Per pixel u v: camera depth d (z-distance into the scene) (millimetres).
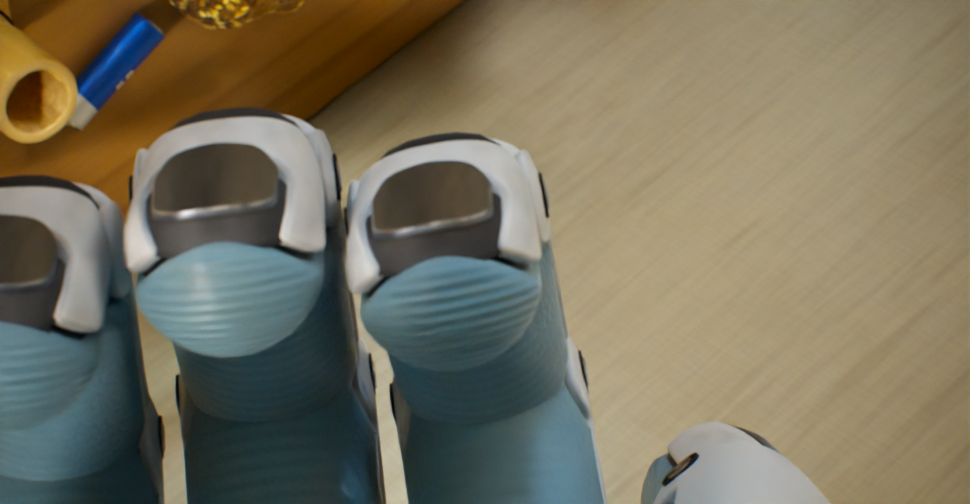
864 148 701
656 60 764
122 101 721
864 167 694
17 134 579
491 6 815
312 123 790
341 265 151
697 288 673
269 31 753
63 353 121
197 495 161
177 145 136
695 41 766
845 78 729
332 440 160
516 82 776
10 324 119
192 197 124
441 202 126
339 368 159
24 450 150
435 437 158
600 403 648
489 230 125
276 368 153
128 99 722
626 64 767
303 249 127
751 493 153
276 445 158
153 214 124
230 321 125
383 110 785
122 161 734
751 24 764
